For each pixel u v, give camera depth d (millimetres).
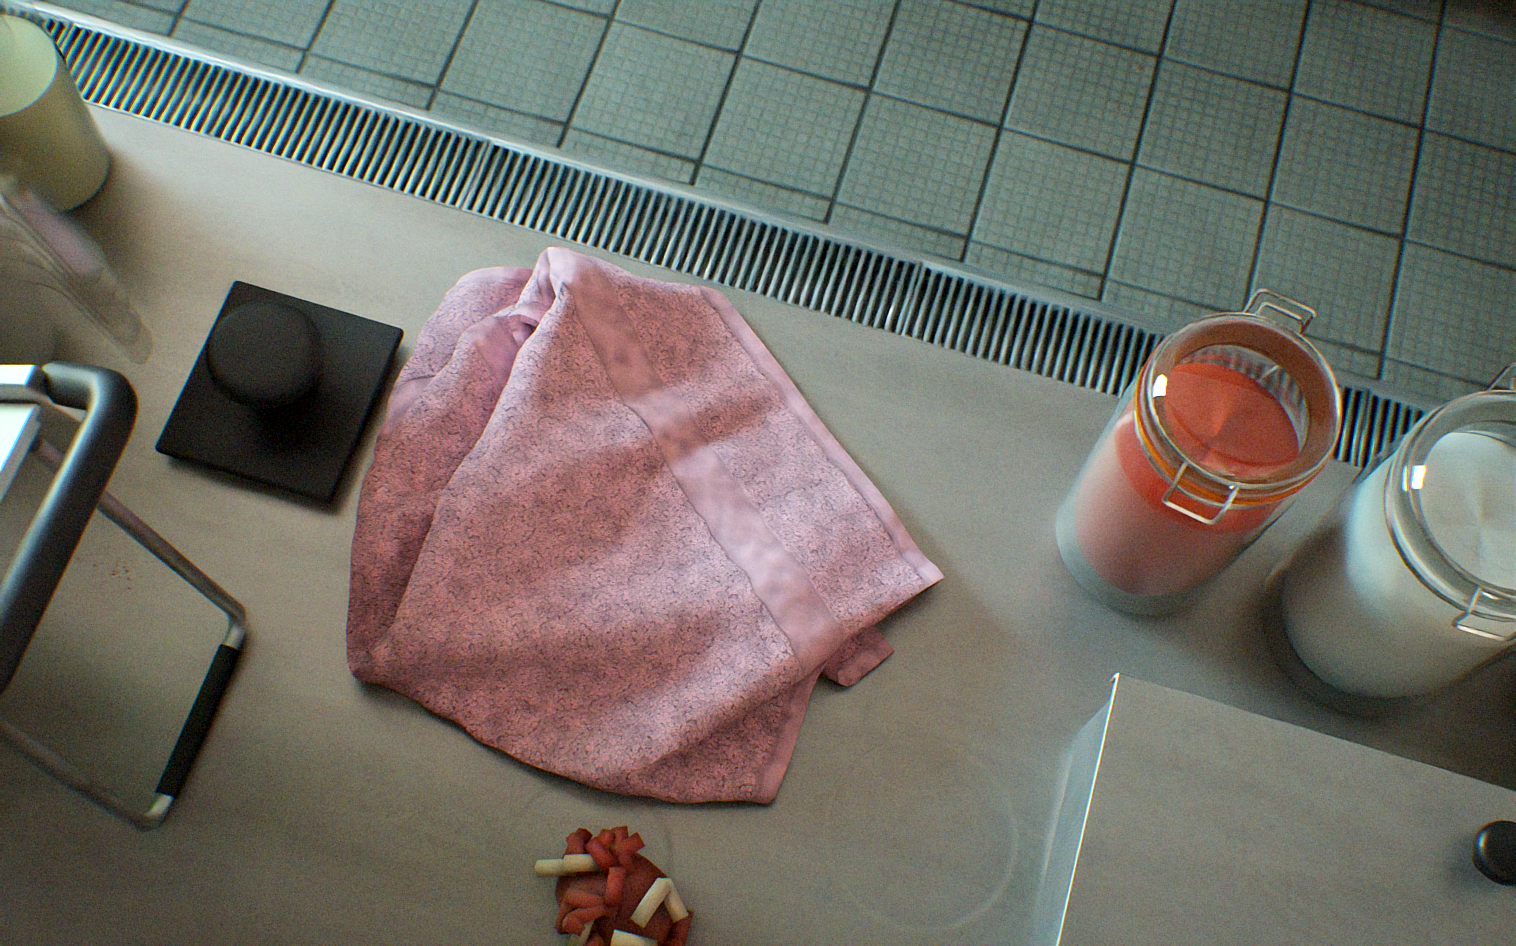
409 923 754
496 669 777
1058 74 1910
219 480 829
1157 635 821
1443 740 808
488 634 769
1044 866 777
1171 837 706
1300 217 1854
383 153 1842
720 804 780
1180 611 827
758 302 880
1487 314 1819
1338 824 712
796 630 775
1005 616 821
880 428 856
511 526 781
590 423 808
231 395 788
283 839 765
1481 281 1834
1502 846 689
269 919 752
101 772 773
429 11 1902
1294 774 719
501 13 1905
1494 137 1906
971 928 765
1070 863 720
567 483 791
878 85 1893
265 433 825
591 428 806
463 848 767
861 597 793
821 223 1822
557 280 828
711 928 759
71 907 750
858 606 789
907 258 1812
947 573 828
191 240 878
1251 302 715
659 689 778
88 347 852
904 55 1910
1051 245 1826
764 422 845
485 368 819
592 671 780
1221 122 1896
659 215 1817
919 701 803
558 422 802
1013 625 820
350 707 789
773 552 793
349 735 784
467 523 776
